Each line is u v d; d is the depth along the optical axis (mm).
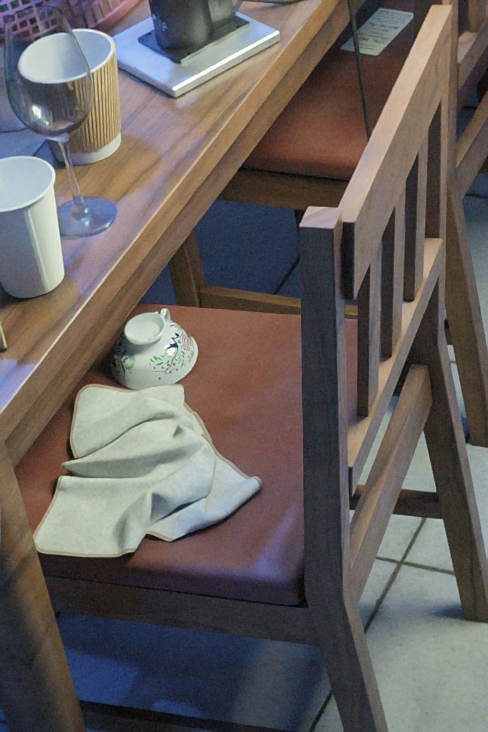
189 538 2034
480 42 2460
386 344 1979
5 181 1902
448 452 2330
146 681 2516
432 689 2432
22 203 1916
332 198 2586
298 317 2288
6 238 1851
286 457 2106
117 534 2047
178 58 2174
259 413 2168
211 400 2197
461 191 2574
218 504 2055
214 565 1999
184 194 2030
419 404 2227
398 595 2563
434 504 2400
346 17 2451
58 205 2019
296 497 2056
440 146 2054
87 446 2149
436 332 2217
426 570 2590
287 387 2194
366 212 1724
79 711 2071
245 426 2155
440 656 2471
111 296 1927
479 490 2689
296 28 2220
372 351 1885
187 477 2053
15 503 1879
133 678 2523
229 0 2201
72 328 1869
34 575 1935
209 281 3150
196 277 2787
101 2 2268
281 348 2249
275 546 2005
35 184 1900
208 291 2793
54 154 2086
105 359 2283
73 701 2055
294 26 2224
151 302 3132
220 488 2081
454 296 2597
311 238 1670
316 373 1768
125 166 2056
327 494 1863
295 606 1995
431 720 2394
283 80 2316
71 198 2026
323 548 1913
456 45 2375
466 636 2490
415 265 2023
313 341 1744
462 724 2381
